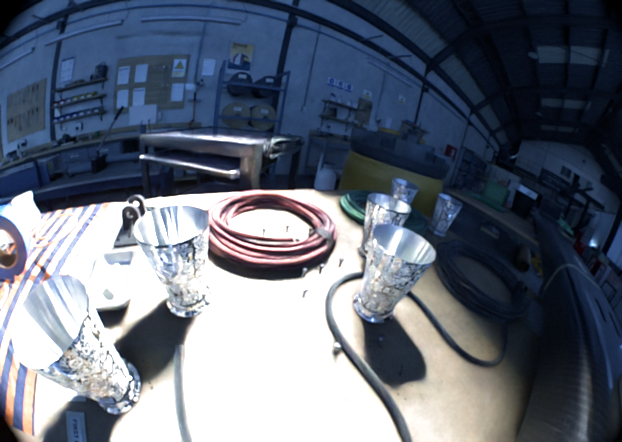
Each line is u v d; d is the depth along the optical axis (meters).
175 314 0.206
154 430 0.083
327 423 0.139
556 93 3.383
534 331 0.241
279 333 0.229
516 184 2.135
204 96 2.673
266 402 0.150
